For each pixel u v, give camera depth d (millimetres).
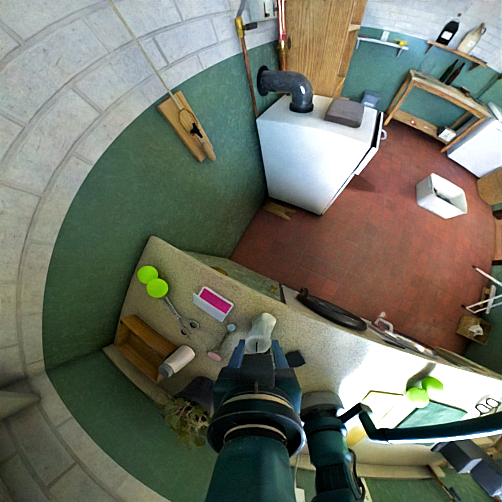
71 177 147
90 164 166
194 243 691
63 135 98
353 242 1132
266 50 248
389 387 215
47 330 159
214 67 207
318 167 649
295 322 301
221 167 556
